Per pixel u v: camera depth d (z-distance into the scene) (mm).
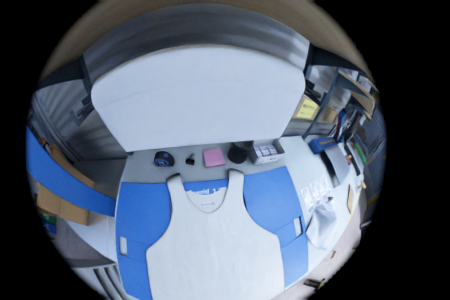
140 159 416
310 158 388
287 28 111
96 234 187
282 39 158
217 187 332
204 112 149
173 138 185
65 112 190
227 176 358
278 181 327
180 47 90
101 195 240
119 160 491
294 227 202
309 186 296
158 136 176
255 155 365
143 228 231
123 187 317
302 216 218
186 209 283
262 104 143
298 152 418
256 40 194
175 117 150
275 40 173
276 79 107
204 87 119
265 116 162
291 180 321
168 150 447
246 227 238
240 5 60
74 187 121
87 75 116
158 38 175
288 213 243
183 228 244
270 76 105
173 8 93
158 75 98
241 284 101
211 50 91
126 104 116
